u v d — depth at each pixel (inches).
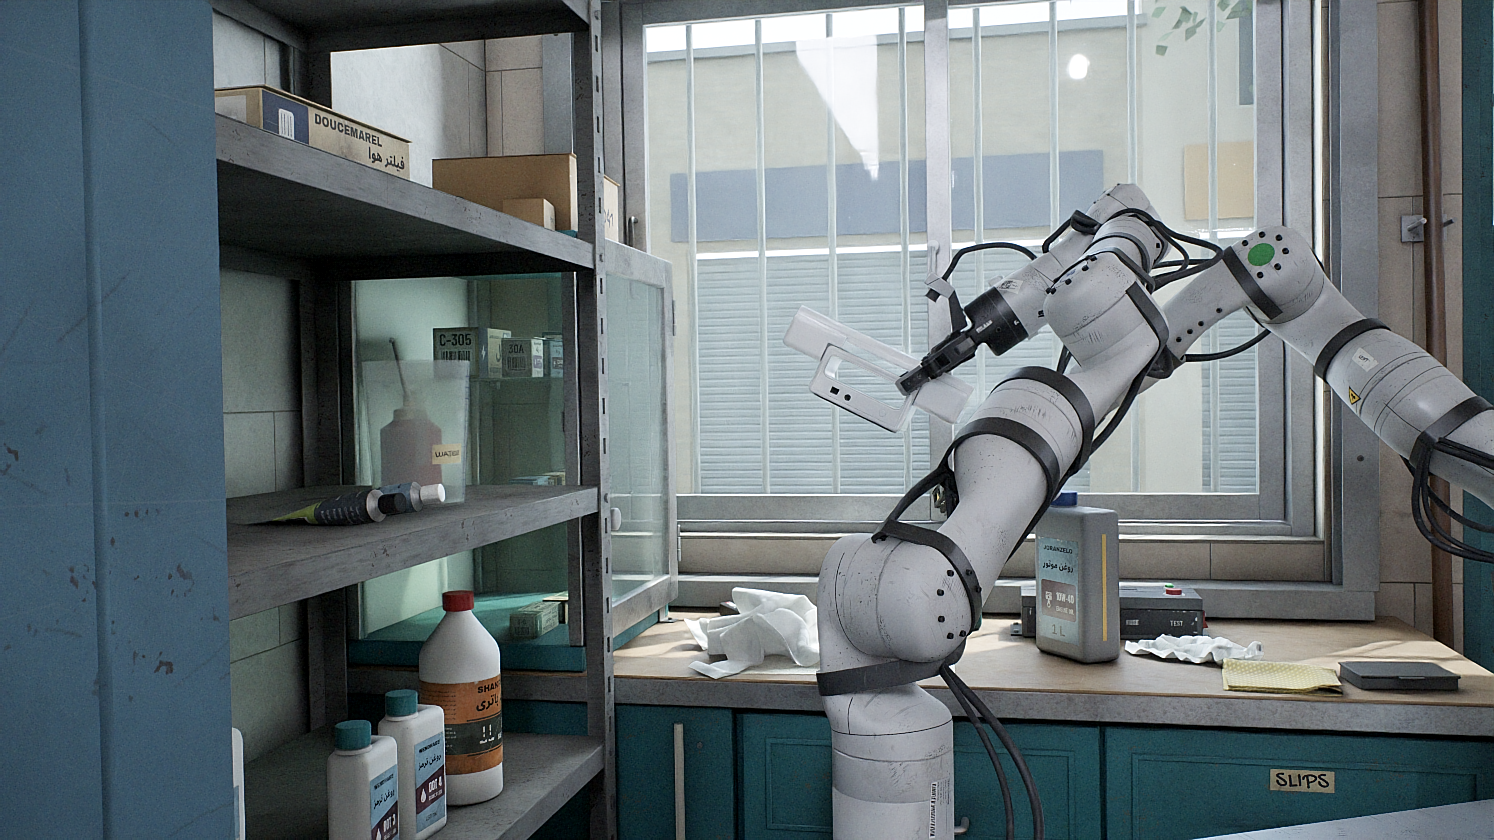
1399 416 47.56
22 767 9.06
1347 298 71.48
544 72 81.42
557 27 60.13
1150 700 56.52
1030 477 38.33
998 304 56.80
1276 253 52.42
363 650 65.25
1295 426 77.77
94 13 9.86
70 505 9.55
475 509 48.37
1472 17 72.89
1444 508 50.57
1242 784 56.47
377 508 42.10
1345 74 71.17
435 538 42.32
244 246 57.07
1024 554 79.21
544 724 63.42
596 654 60.72
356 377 65.18
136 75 10.33
